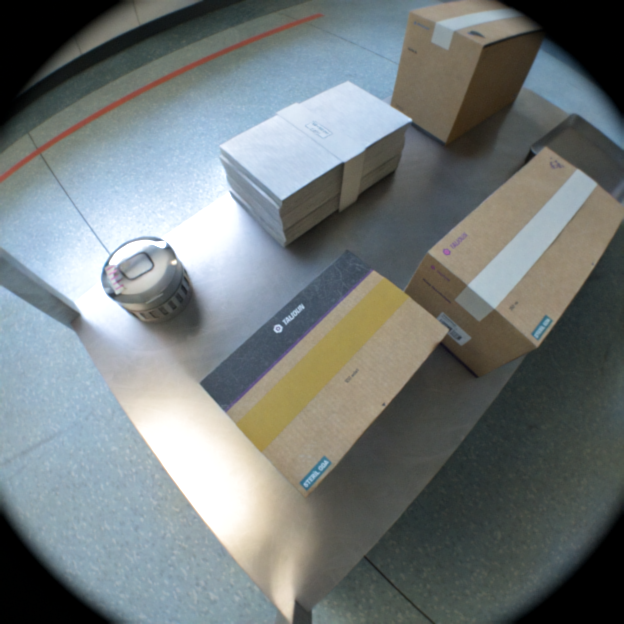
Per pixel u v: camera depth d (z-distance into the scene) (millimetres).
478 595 590
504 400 765
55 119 1241
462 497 676
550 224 487
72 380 775
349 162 600
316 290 479
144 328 601
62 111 1265
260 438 393
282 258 668
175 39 1512
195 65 1378
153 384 558
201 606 583
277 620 394
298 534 466
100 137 1167
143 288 522
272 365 431
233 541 460
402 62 741
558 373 792
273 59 1390
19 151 1162
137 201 1020
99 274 905
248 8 1674
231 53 1421
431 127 808
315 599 428
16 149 1170
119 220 987
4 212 1017
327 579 440
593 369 796
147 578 601
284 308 466
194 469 502
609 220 498
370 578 612
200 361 576
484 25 625
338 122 641
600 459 699
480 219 488
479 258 458
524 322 416
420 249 680
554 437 726
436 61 675
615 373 790
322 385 420
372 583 608
